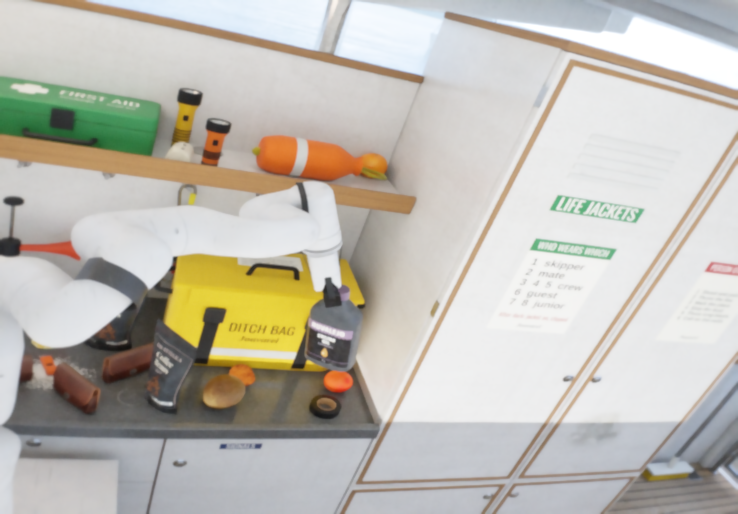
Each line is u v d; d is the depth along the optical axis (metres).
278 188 1.275
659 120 1.077
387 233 1.502
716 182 1.192
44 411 1.150
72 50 1.250
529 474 1.601
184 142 1.331
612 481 1.736
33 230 1.441
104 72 1.290
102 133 1.191
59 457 1.167
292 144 1.324
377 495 1.485
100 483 1.094
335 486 1.424
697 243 1.274
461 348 1.273
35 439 1.127
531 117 1.020
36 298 0.703
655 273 1.292
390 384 1.330
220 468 1.293
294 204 0.994
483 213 1.104
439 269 1.216
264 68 1.367
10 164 1.344
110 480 1.108
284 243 0.909
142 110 1.244
